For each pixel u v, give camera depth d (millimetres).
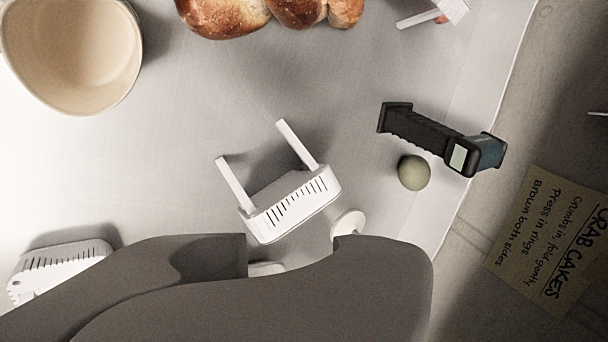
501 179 506
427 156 608
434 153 428
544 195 436
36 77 179
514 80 484
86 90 249
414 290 52
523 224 462
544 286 425
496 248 501
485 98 520
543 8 440
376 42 424
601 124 382
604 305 377
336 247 99
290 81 382
